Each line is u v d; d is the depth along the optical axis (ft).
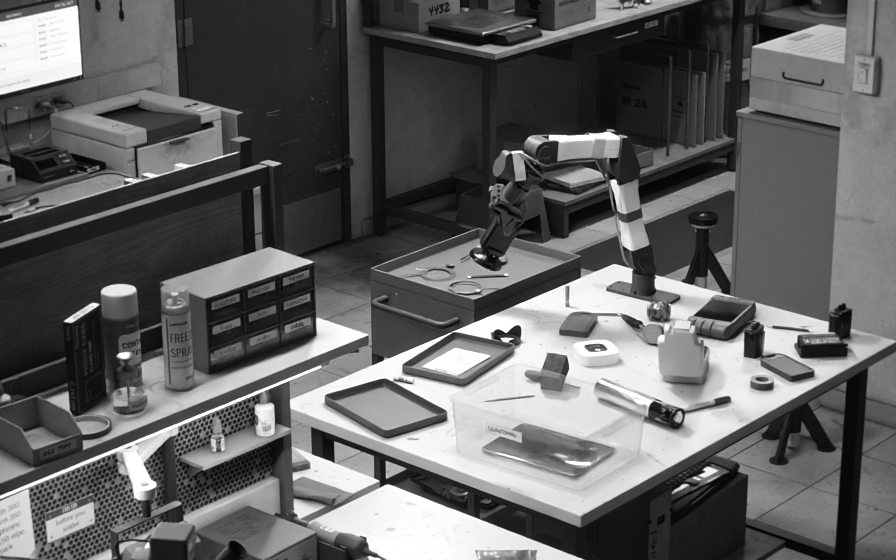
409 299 18.724
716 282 26.267
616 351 16.915
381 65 27.249
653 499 16.636
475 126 29.325
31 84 22.507
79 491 12.681
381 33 26.848
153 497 11.949
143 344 12.794
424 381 16.586
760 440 21.769
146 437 11.918
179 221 12.987
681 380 16.521
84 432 11.717
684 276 26.481
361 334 13.111
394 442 15.492
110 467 12.832
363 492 14.921
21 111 23.118
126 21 24.107
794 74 22.299
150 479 13.116
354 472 15.158
